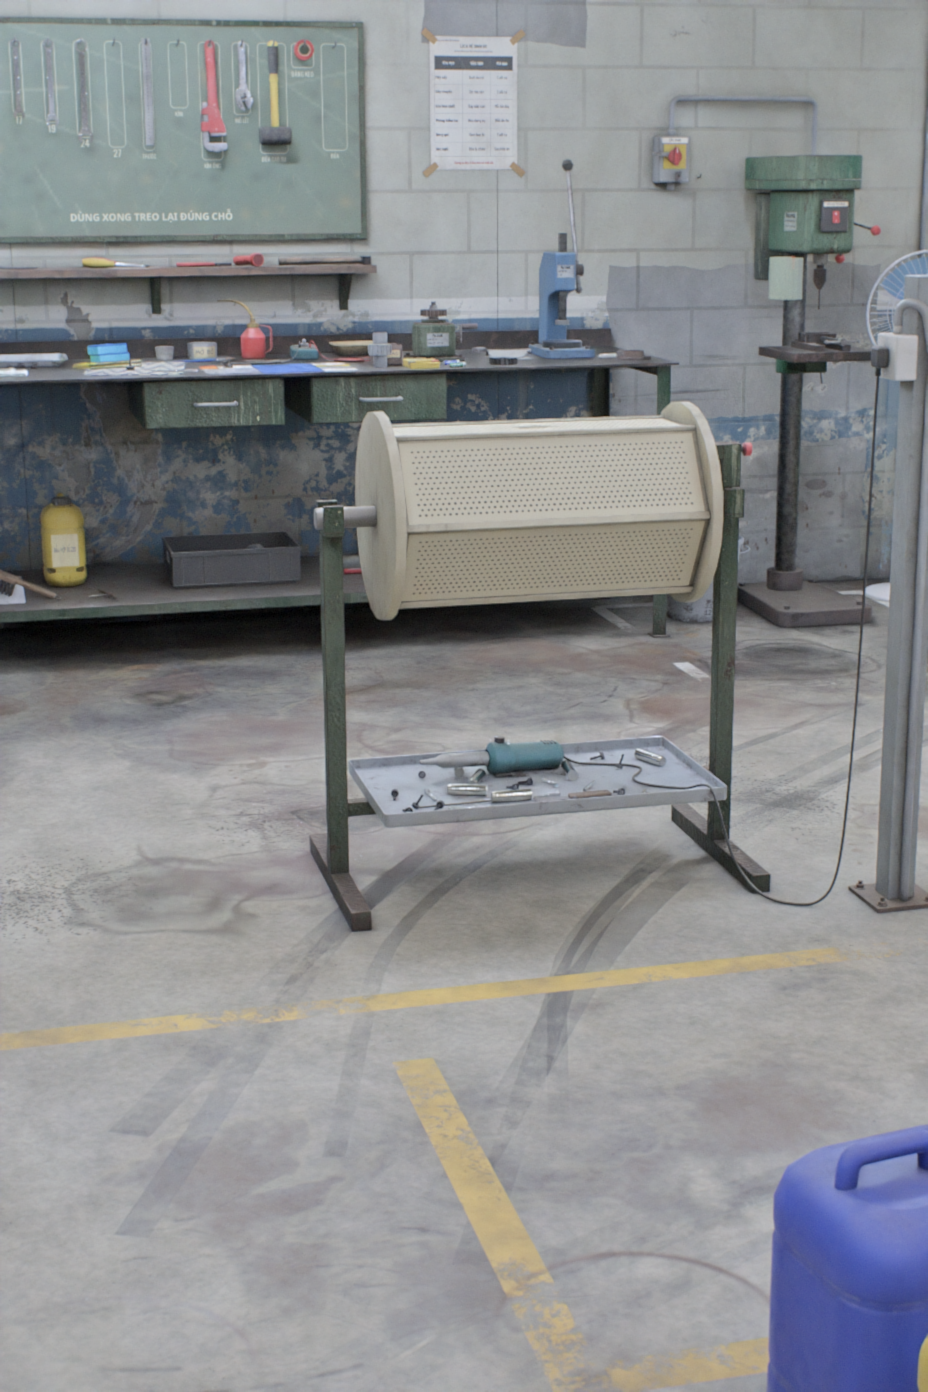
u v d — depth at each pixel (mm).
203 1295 2602
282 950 3775
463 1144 3008
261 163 6367
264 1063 3289
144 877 4178
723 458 4062
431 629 6496
